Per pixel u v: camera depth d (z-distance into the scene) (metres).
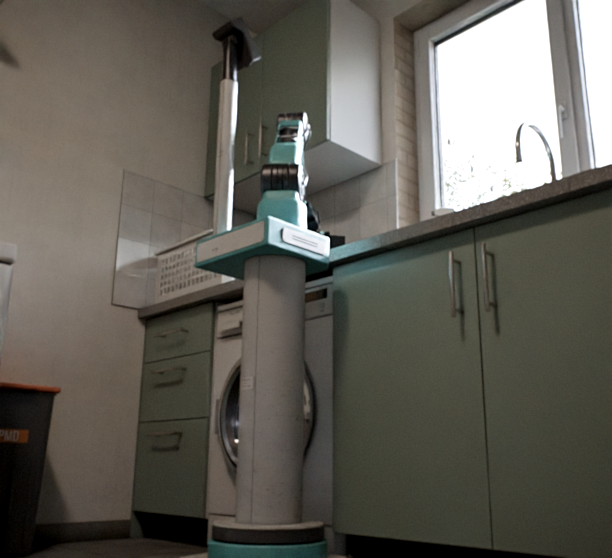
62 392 2.473
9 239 2.437
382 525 1.692
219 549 1.546
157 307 2.645
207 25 3.329
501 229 1.601
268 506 1.588
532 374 1.473
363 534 1.731
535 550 1.393
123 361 2.670
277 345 1.691
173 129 3.060
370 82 2.797
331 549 1.826
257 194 3.057
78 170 2.684
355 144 2.646
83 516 2.444
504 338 1.540
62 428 2.448
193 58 3.224
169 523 2.477
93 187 2.717
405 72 2.874
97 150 2.761
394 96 2.786
